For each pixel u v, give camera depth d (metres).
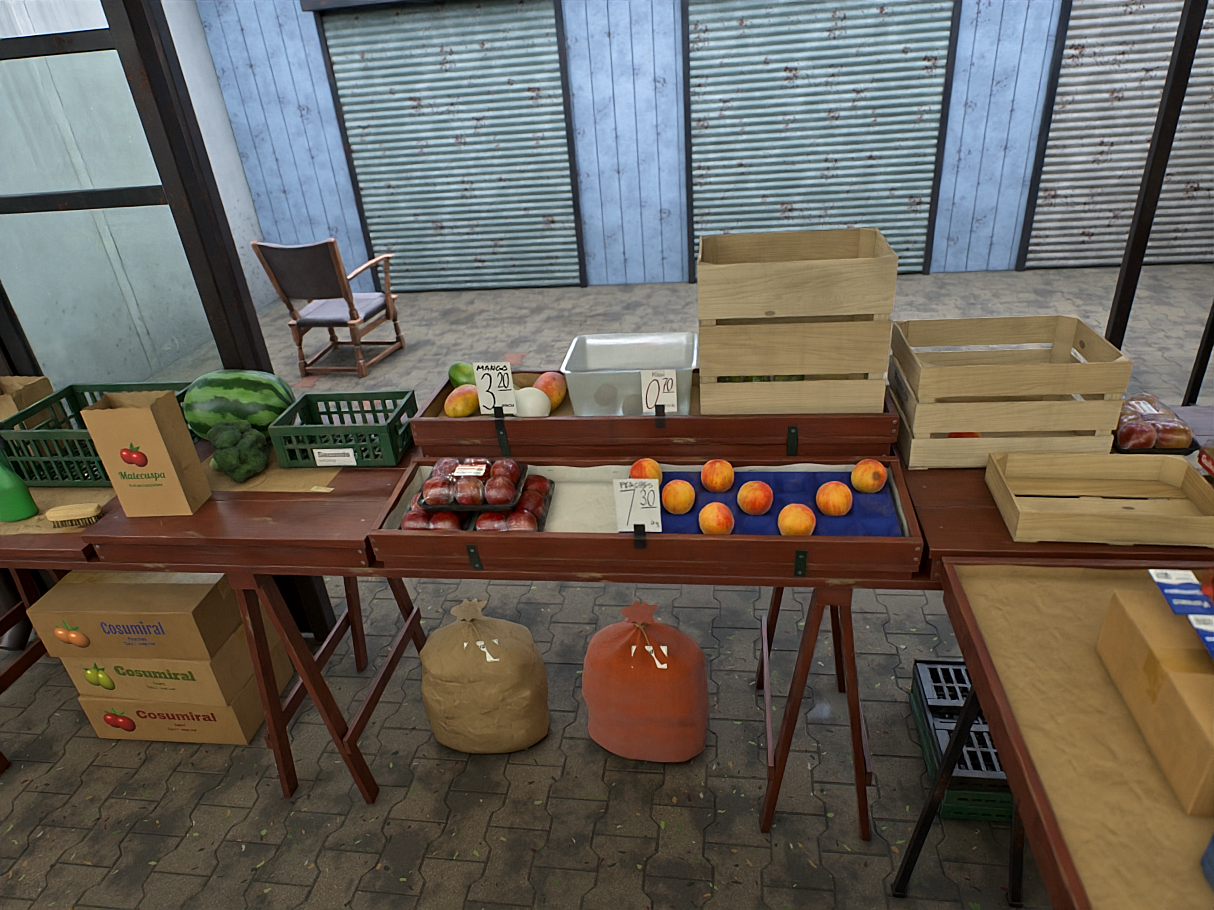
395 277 6.476
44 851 2.091
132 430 1.690
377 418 2.074
